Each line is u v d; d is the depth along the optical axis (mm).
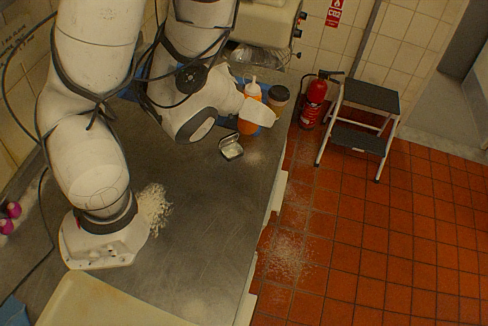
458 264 1684
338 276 1627
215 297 684
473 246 1758
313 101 2046
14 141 754
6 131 717
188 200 832
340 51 1934
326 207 1887
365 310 1516
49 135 455
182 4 477
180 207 817
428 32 1654
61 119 459
